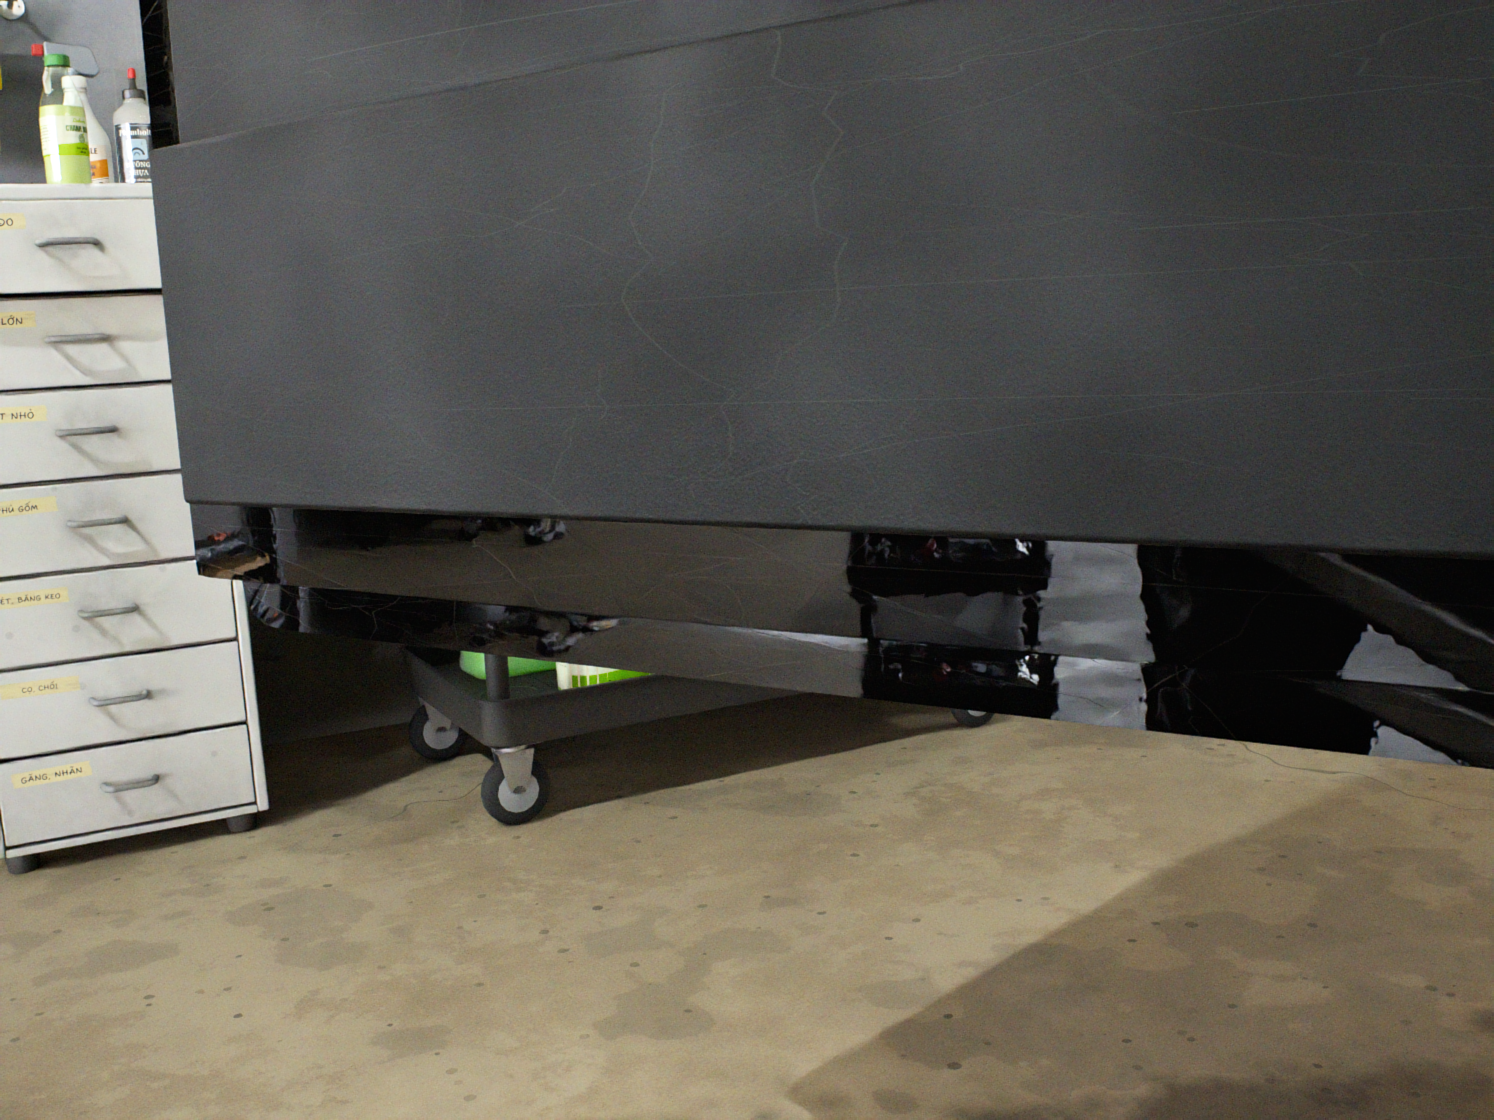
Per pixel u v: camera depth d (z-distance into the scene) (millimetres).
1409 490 353
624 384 487
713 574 600
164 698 1914
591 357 493
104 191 1800
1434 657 446
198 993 1493
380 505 566
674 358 474
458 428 535
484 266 514
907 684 612
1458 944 1457
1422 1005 1334
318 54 648
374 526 713
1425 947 1455
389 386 552
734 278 455
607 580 633
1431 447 349
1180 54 367
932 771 2128
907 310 423
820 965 1496
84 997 1492
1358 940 1481
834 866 1771
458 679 2214
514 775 1958
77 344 1811
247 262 588
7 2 2081
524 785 1967
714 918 1631
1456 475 347
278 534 757
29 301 1778
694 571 605
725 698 2076
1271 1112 1170
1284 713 524
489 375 522
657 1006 1421
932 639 546
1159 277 380
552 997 1451
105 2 2177
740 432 464
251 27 671
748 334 456
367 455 565
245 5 671
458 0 596
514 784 1959
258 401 598
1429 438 349
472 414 530
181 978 1531
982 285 409
